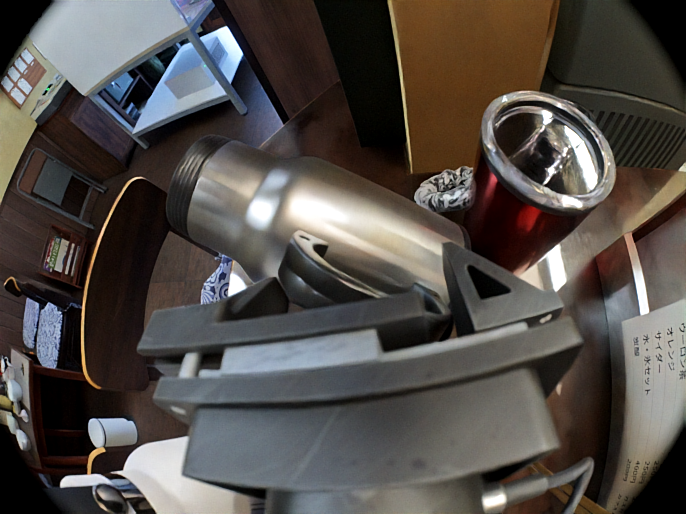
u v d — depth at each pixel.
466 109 0.250
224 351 0.075
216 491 0.102
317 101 0.434
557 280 0.265
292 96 0.564
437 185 0.316
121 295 0.496
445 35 0.179
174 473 0.098
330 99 0.429
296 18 0.395
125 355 0.463
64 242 1.694
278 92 0.551
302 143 0.407
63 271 1.613
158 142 2.131
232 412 0.060
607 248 0.233
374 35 0.224
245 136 1.835
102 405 1.399
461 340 0.065
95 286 0.441
